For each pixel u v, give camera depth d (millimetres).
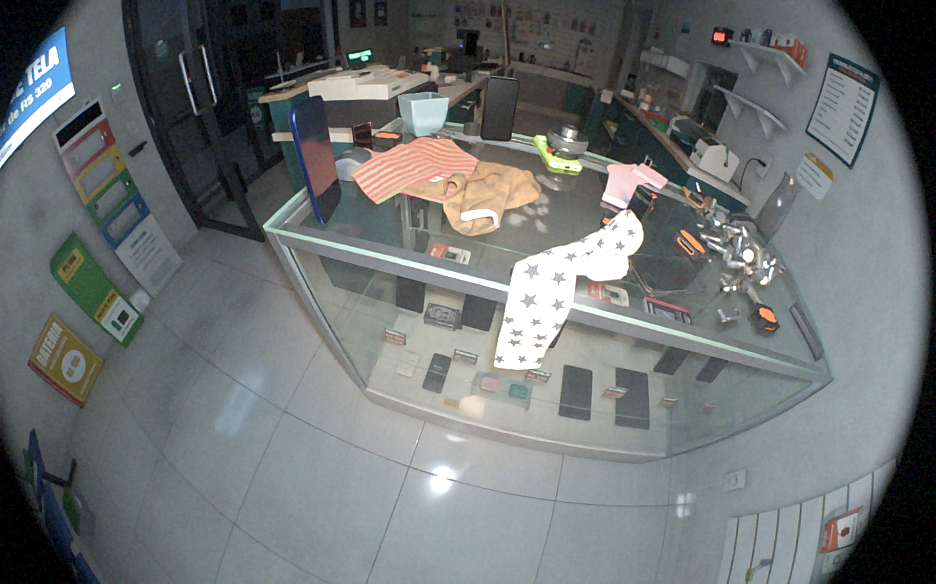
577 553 704
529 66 3561
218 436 885
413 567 681
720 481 632
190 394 974
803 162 454
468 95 1380
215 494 711
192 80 771
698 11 899
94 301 745
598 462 952
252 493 766
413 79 804
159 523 493
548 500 863
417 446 997
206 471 765
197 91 824
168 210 1412
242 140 3114
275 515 730
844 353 251
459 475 931
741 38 540
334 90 693
